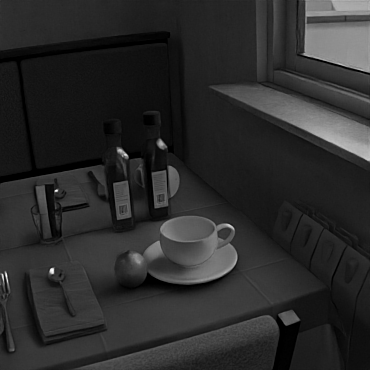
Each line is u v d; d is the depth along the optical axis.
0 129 1.711
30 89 1.702
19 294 0.821
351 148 0.897
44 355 0.683
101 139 1.860
